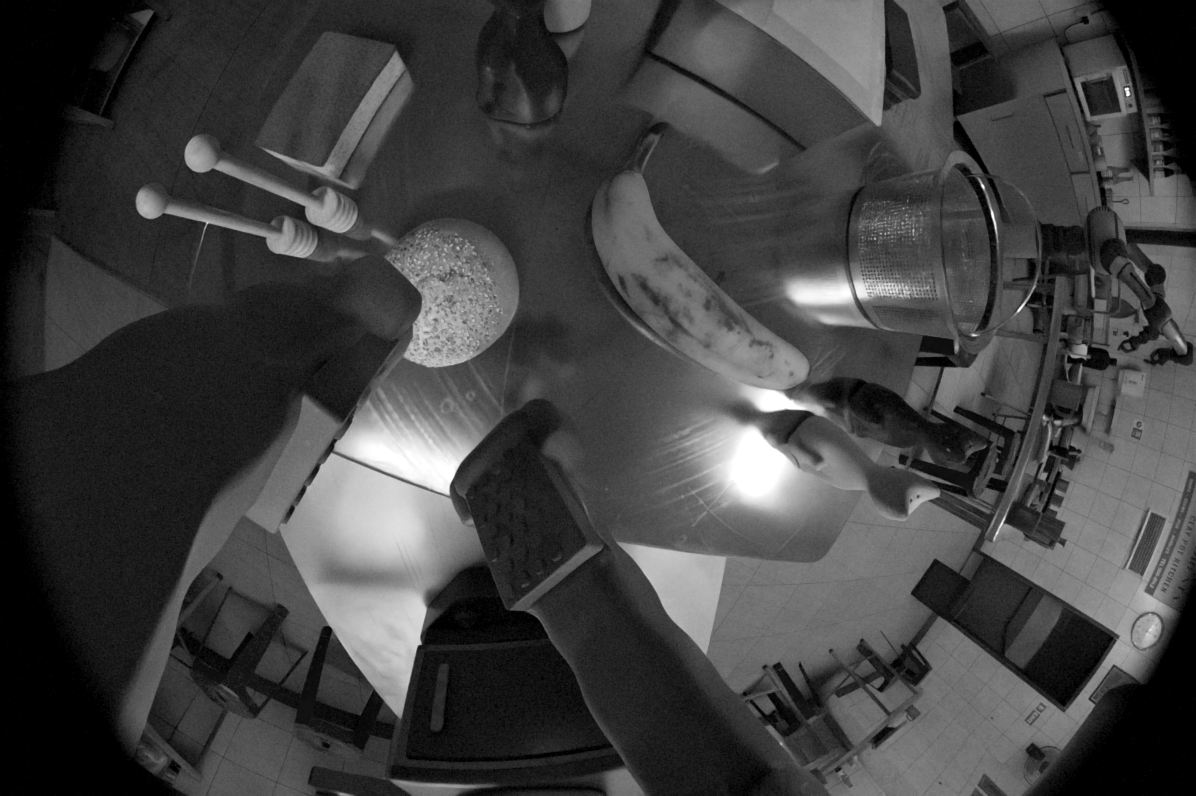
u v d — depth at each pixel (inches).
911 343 10.37
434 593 12.44
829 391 9.57
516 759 5.96
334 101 4.32
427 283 5.25
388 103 5.34
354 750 22.39
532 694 8.22
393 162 5.73
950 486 51.43
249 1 14.06
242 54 17.31
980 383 64.39
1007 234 30.31
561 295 7.22
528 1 2.97
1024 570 68.31
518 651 9.95
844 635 71.42
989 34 22.68
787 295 8.52
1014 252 30.28
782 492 9.92
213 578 29.22
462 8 5.07
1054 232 22.48
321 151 4.54
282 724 27.97
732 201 7.65
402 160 5.78
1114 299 37.11
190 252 22.25
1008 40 20.32
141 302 20.10
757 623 56.47
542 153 6.47
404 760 5.13
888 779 40.87
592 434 8.01
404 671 12.96
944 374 56.92
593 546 2.09
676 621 15.98
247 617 31.84
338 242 5.79
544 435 2.80
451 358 6.03
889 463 56.23
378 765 32.37
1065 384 19.58
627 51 6.26
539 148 6.43
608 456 8.22
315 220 4.77
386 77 4.82
